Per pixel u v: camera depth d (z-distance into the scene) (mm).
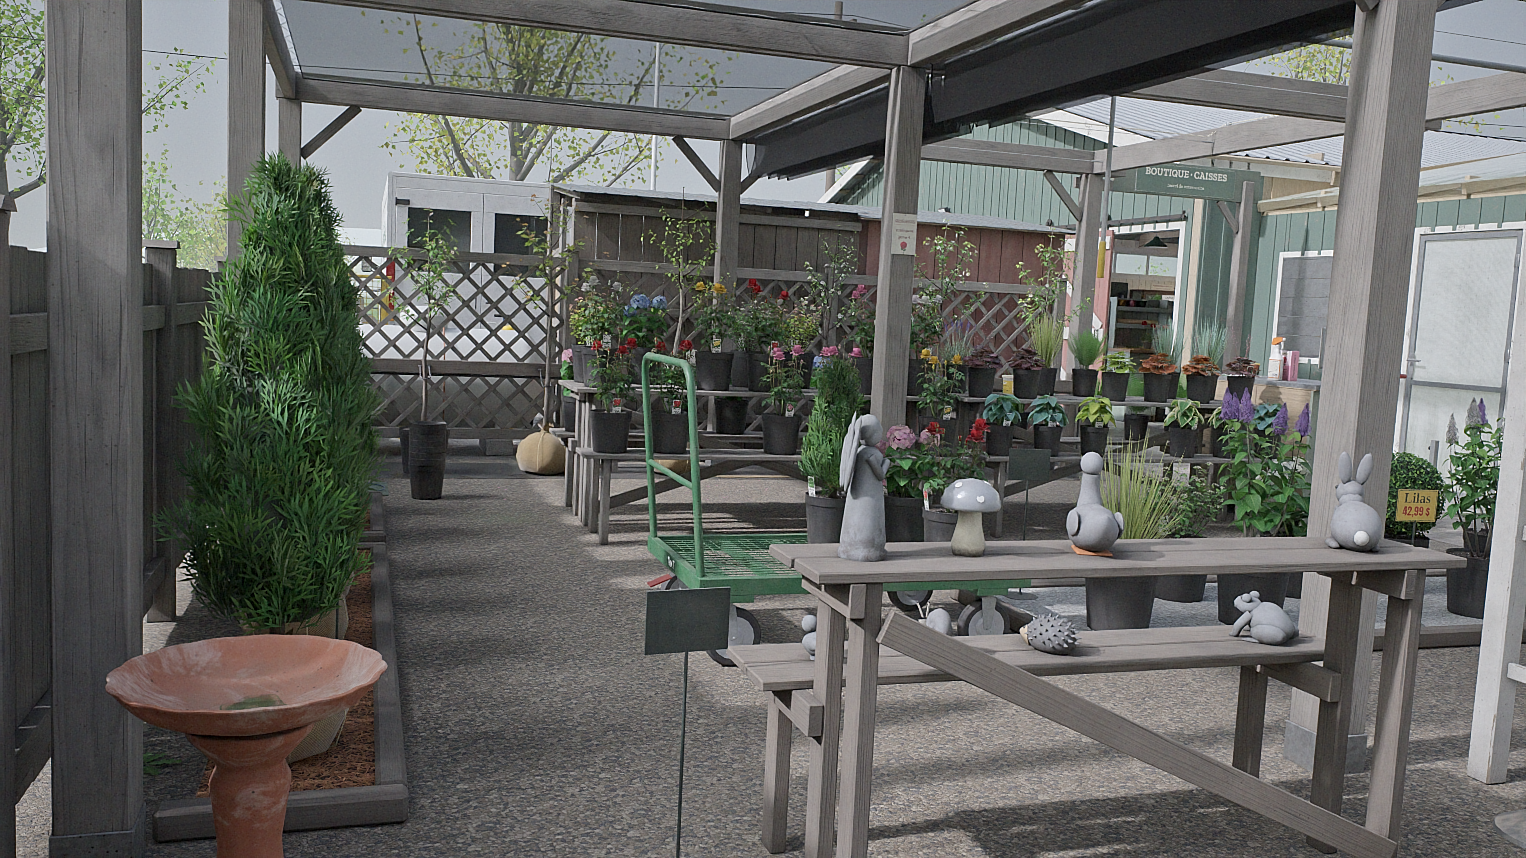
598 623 4535
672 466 8481
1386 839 2620
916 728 3546
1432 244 9702
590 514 6288
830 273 9516
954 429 6582
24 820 2667
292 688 2145
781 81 7264
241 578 2815
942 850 2741
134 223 2329
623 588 5111
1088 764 3323
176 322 4246
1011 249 10161
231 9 5075
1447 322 9556
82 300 2275
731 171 8993
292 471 2813
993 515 6753
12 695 2307
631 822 2809
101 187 2265
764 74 7054
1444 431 9567
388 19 6081
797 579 4049
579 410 6714
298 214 2834
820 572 2158
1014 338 10259
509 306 13464
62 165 2242
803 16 5644
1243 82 6634
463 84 7851
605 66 6930
